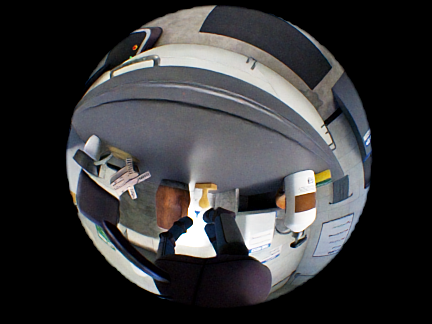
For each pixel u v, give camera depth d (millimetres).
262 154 115
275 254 517
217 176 217
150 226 404
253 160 132
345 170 471
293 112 75
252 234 317
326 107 653
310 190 139
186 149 116
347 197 303
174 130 85
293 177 173
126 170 161
